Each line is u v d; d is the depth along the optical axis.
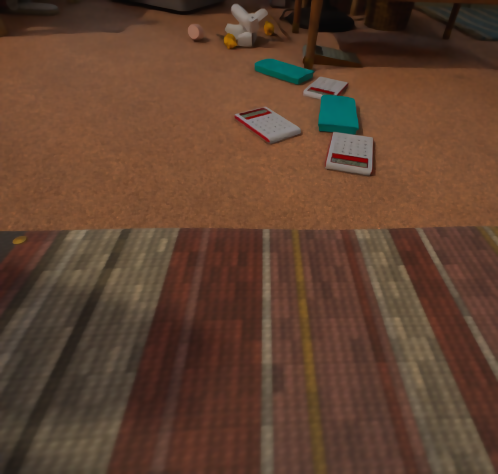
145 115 0.625
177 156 0.527
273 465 0.231
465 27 1.363
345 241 0.399
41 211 0.411
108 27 1.045
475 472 0.237
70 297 0.319
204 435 0.241
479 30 1.337
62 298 0.317
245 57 0.940
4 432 0.237
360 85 0.833
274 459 0.234
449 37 1.241
